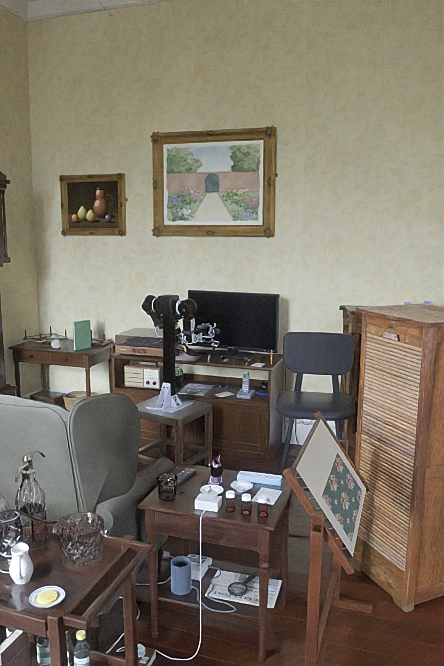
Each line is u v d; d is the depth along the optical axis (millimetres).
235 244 4559
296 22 4132
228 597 2411
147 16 4469
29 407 2134
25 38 4803
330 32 4072
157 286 4830
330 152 4215
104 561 1782
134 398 4527
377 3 3942
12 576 1649
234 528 2223
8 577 1690
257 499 2359
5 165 4690
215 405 4319
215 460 2569
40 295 5209
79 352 4614
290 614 2593
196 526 2274
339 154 4197
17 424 2164
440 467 2523
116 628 2495
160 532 2332
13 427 2174
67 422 2127
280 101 4264
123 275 4912
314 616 1925
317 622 1926
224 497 2379
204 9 4322
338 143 4186
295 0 4108
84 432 2149
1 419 2182
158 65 4509
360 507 2260
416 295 4194
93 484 2224
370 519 2822
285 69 4214
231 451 4345
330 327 4432
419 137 4008
